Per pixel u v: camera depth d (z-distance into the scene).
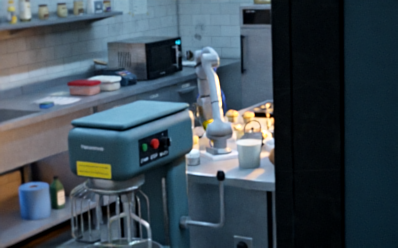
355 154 0.712
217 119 3.741
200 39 7.586
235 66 7.219
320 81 0.709
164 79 6.320
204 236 3.545
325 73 0.705
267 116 4.416
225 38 7.453
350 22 0.692
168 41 6.451
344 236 0.732
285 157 0.740
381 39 0.681
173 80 6.337
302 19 0.706
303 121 0.724
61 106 5.292
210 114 4.141
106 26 6.710
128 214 3.044
